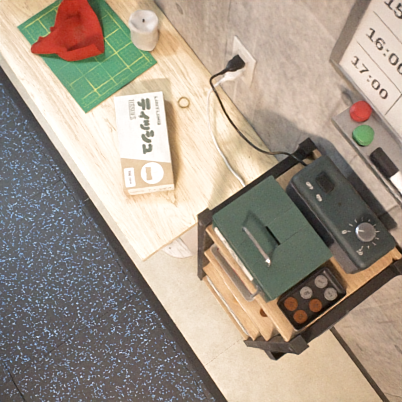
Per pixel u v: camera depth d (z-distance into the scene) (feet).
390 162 2.440
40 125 6.812
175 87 4.448
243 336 5.929
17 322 6.213
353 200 3.058
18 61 4.502
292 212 3.016
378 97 2.449
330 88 2.871
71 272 6.357
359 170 3.149
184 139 4.336
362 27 2.243
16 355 6.122
